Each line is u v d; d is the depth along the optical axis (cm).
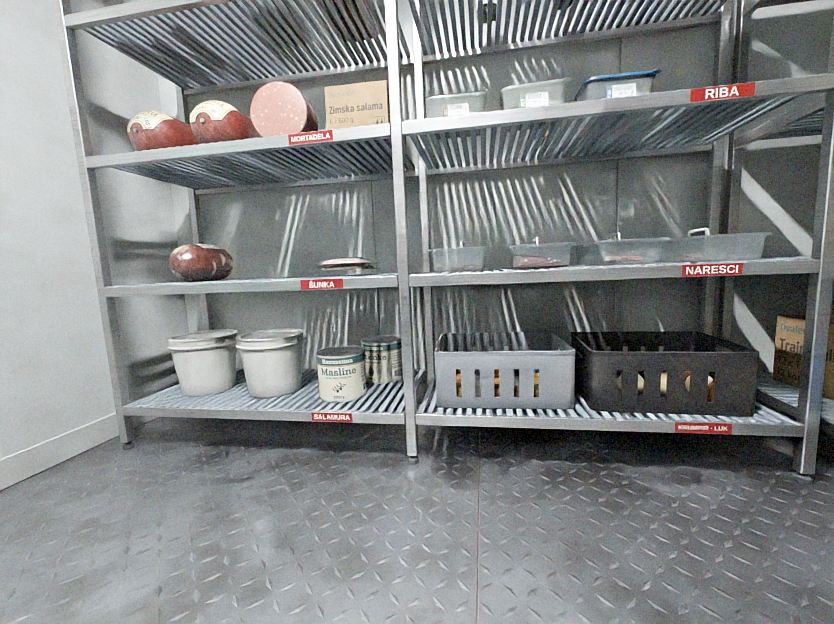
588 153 125.9
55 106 117.7
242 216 156.9
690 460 102.8
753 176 124.1
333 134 97.9
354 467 106.6
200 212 157.3
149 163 116.0
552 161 130.0
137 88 146.2
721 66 117.3
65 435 118.0
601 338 125.4
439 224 143.6
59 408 117.0
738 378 92.5
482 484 95.7
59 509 92.8
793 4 116.3
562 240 136.9
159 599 65.5
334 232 151.1
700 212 128.1
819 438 111.8
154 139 114.8
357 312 154.0
